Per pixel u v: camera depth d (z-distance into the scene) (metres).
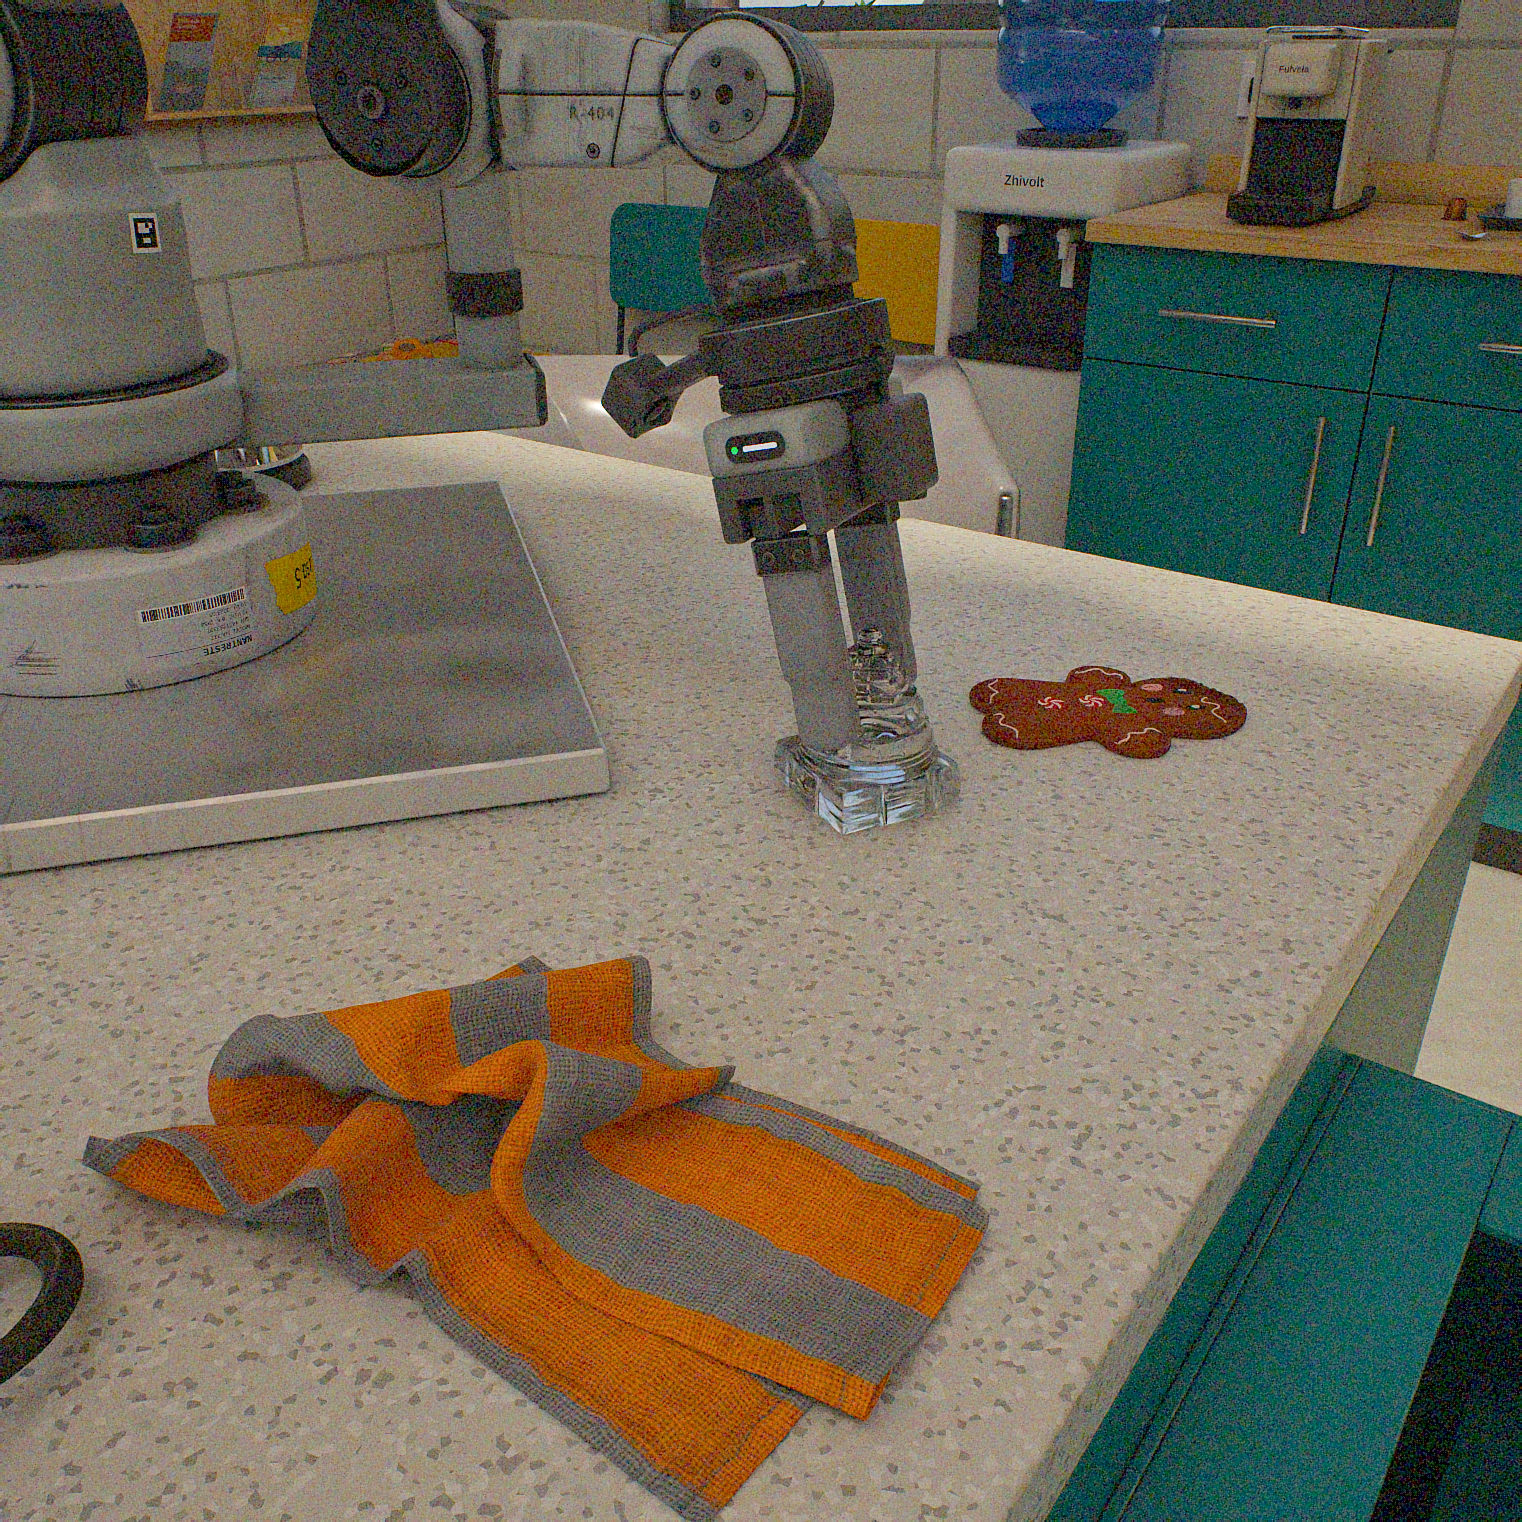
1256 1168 0.367
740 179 0.397
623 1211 0.302
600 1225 0.298
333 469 0.832
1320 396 1.997
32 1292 0.288
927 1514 0.244
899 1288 0.283
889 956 0.391
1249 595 0.638
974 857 0.437
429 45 0.386
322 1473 0.251
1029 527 2.476
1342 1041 0.437
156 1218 0.306
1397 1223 0.395
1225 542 2.161
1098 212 2.196
